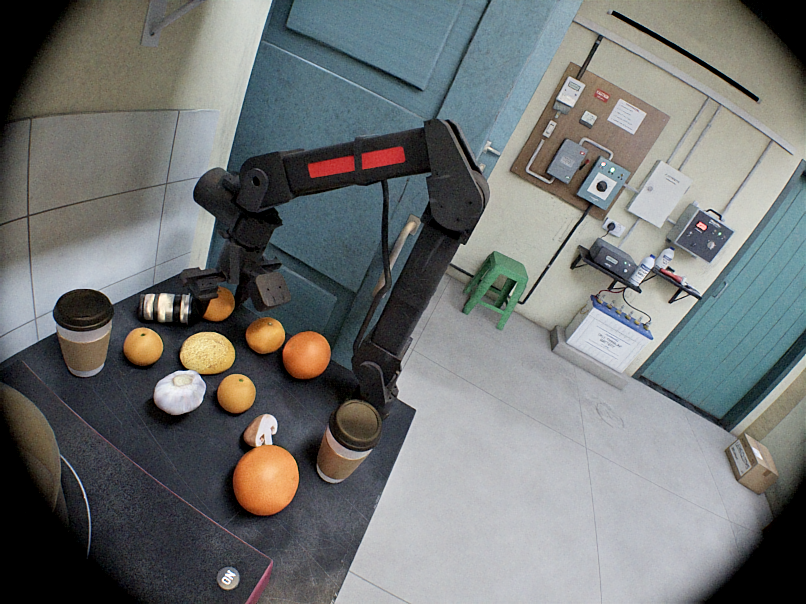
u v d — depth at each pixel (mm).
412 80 574
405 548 1247
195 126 527
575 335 2873
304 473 468
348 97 607
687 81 2311
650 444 2409
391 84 591
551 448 1993
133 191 482
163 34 409
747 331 2863
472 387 2150
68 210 400
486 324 2836
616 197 2688
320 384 602
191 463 414
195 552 296
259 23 542
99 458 318
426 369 2110
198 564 289
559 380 2613
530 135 2709
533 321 3224
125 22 356
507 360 2545
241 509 398
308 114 636
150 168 490
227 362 533
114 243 493
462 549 1324
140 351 462
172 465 402
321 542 406
